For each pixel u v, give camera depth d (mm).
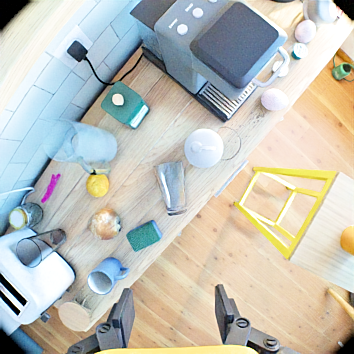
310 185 1452
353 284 584
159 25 361
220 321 148
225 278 1548
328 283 1498
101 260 666
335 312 1512
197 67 388
